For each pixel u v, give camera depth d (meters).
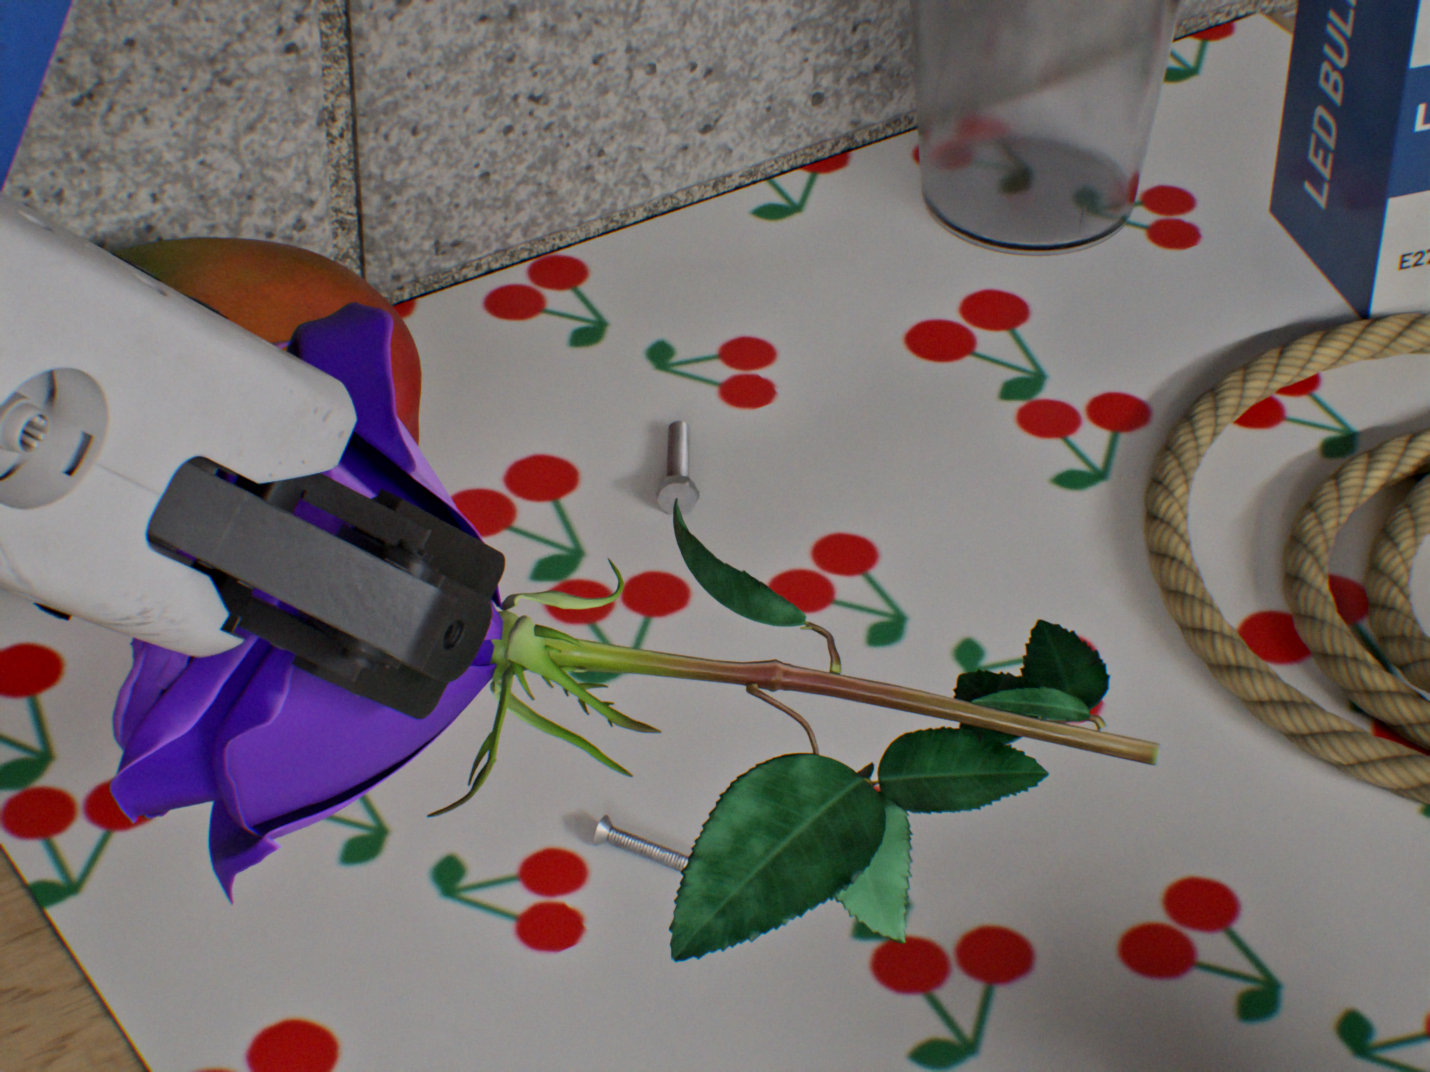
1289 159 1.003
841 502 0.915
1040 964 0.785
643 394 0.950
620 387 0.952
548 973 0.781
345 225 0.960
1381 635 0.863
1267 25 1.108
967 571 0.893
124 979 0.778
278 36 0.907
